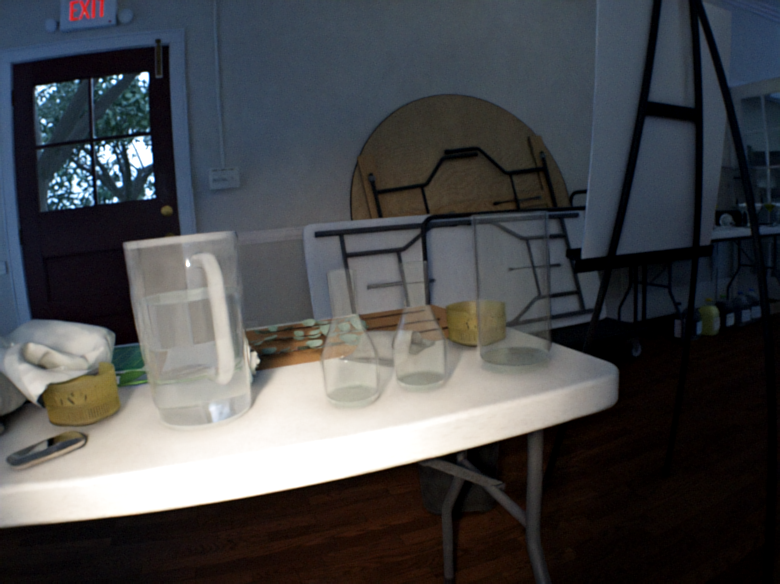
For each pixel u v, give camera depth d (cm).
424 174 290.5
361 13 277.7
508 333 81.5
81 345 62.4
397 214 281.4
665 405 212.8
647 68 99.6
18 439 47.1
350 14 275.6
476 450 144.5
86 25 224.0
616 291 365.2
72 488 38.7
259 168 271.2
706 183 119.2
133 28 237.2
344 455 46.8
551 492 156.6
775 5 393.4
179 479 41.9
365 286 259.9
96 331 64.3
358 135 287.0
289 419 52.1
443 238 278.8
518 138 313.1
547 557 124.1
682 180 115.7
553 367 62.2
